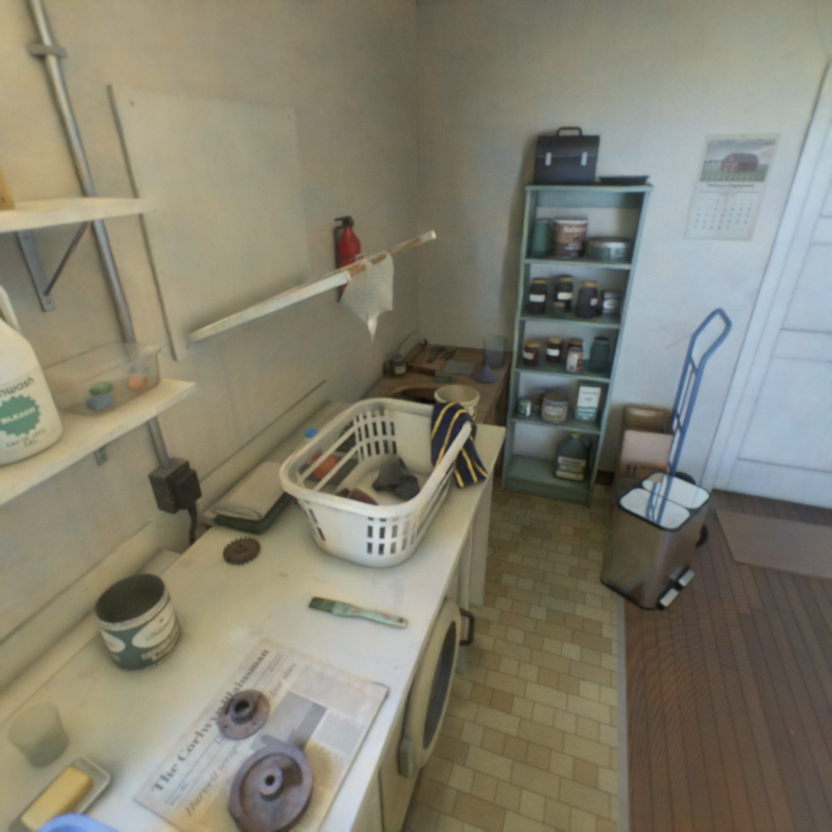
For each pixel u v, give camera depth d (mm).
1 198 701
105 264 1024
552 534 2695
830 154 2188
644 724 1802
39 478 741
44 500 998
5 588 951
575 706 1864
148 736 879
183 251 1219
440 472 1195
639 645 2088
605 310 2491
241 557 1245
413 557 1256
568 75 2257
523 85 2331
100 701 937
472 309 2883
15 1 827
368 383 2455
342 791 799
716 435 2711
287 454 1693
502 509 2889
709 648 2070
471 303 2870
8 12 820
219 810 774
